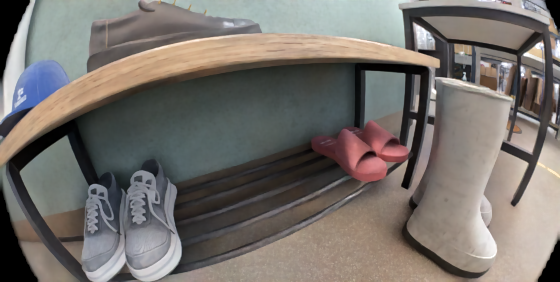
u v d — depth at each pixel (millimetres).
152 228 209
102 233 165
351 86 643
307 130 601
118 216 240
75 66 190
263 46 144
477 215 178
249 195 567
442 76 1807
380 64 496
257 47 142
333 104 624
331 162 714
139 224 205
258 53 144
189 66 120
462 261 173
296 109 555
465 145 180
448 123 209
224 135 467
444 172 228
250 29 233
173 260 190
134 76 99
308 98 564
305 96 556
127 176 350
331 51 180
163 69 110
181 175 435
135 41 149
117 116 304
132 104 319
